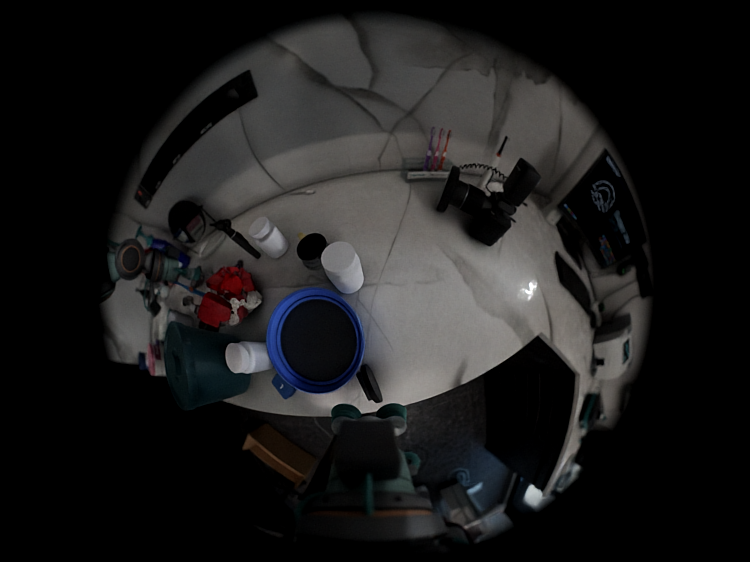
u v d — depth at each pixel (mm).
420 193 372
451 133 246
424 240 318
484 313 263
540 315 252
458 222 338
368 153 342
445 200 271
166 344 79
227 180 242
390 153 351
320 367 232
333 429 97
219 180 223
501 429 577
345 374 222
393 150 342
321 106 174
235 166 220
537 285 280
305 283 288
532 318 252
